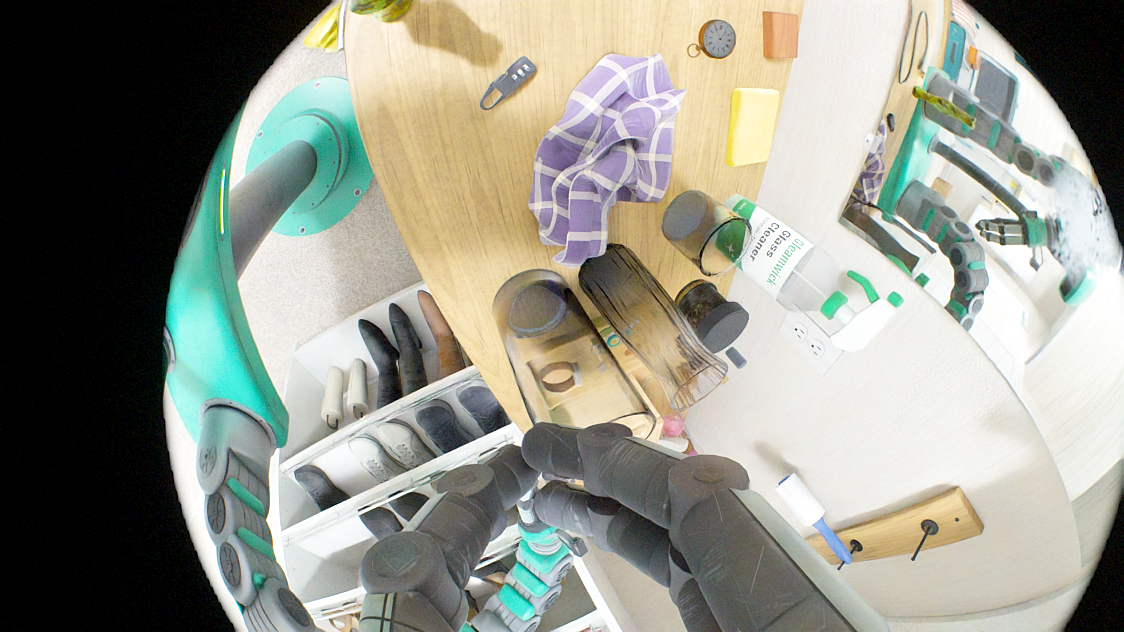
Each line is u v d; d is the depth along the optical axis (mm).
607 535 83
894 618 434
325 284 773
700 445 1061
